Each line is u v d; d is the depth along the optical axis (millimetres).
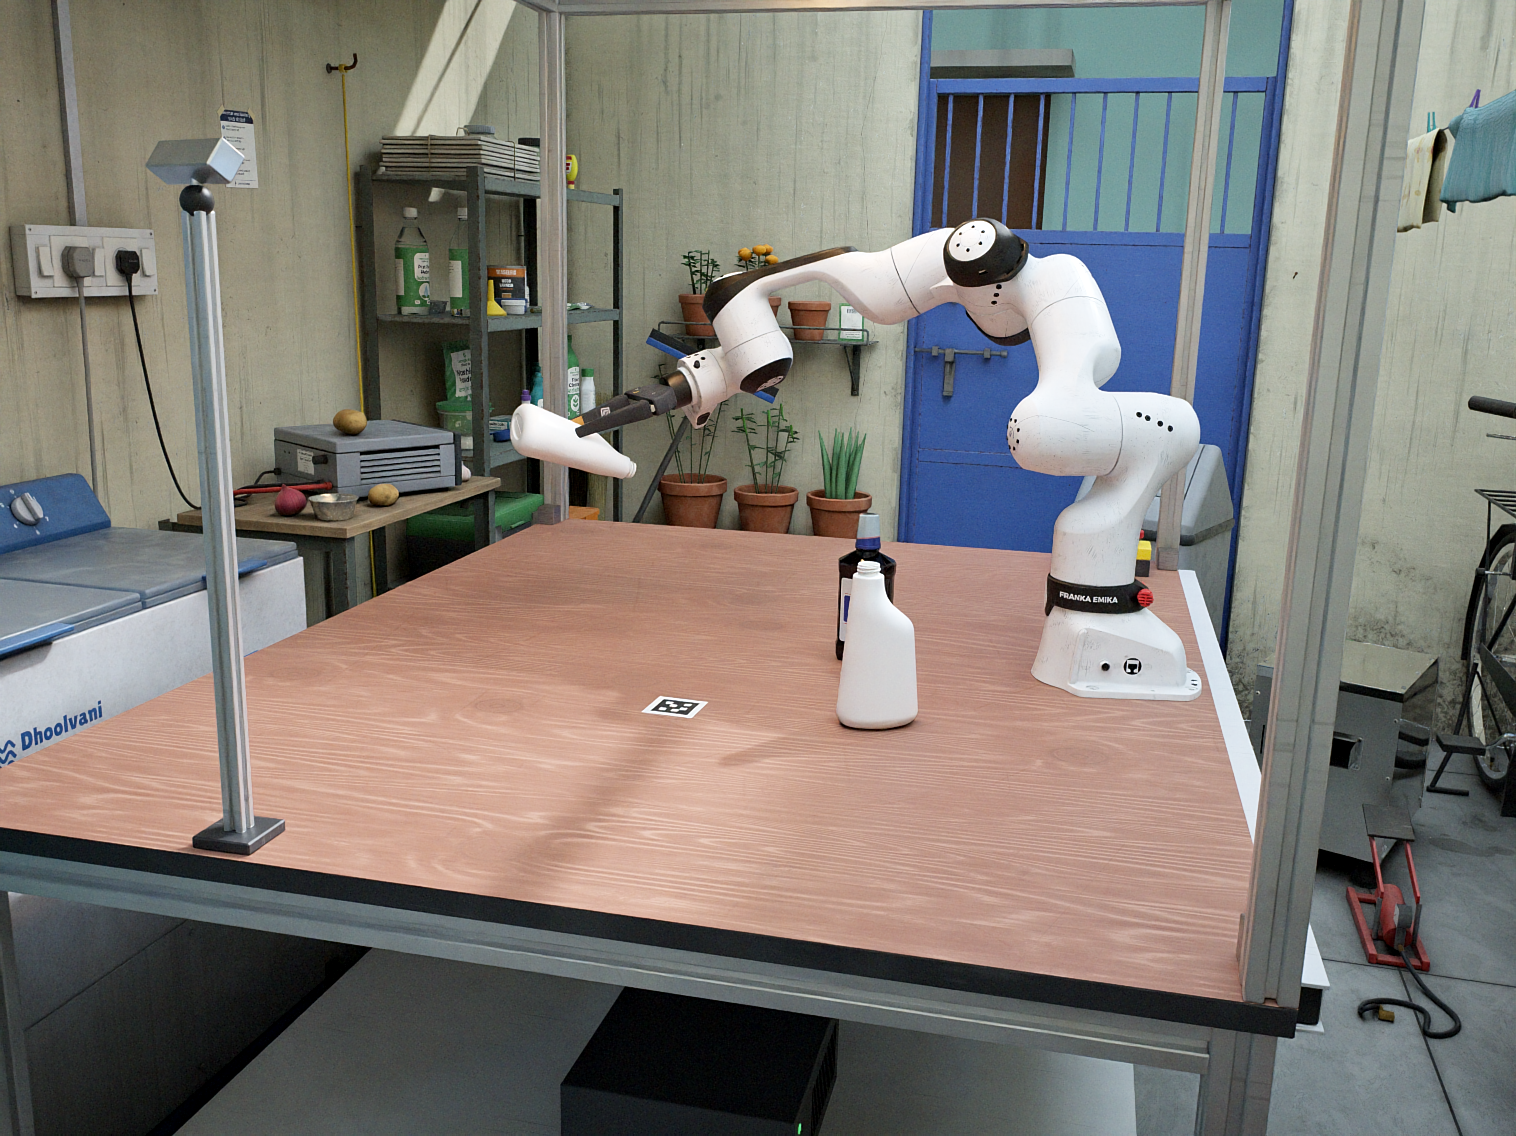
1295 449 3832
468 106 3600
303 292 2955
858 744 1557
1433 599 3820
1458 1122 2135
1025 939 1116
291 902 1230
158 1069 1938
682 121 4094
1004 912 1161
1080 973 1064
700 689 1741
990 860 1262
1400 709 2829
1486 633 3802
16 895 1657
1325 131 3642
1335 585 948
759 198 4083
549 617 2068
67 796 1353
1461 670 3841
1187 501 3596
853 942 1103
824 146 3999
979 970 1074
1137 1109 2147
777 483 4121
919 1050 1879
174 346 2569
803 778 1450
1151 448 1722
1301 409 3805
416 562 3326
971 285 1889
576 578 2322
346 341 3131
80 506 2221
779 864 1242
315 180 2962
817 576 2383
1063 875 1235
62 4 2223
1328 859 3083
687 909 1152
